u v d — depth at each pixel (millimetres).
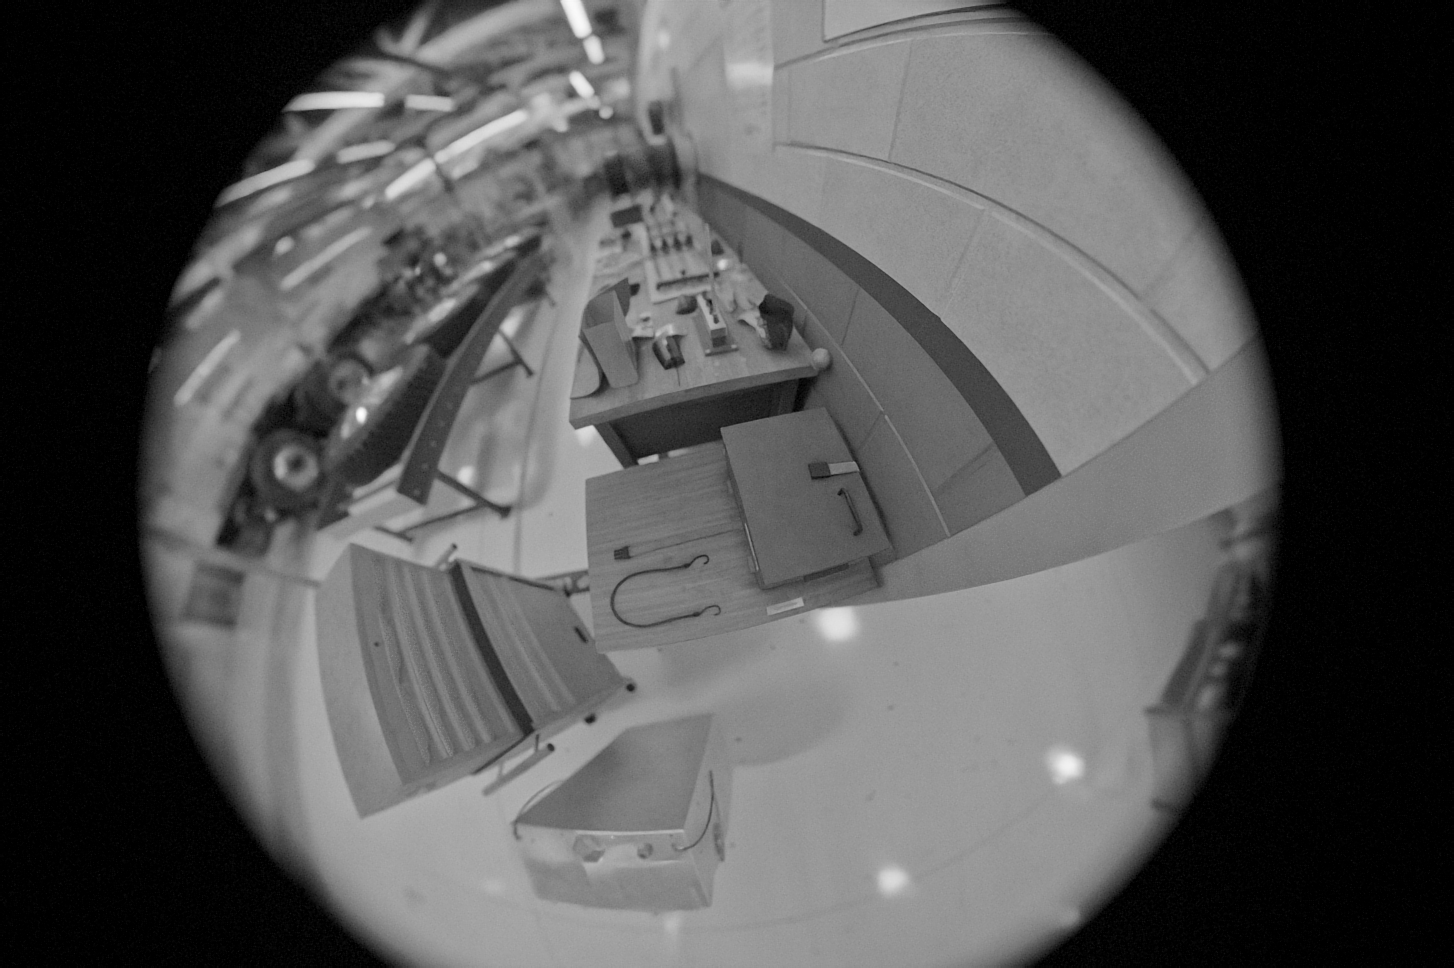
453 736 365
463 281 1918
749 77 350
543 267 3722
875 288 412
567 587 1421
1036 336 179
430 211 6421
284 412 1582
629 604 676
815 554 508
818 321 668
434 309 1570
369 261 5302
